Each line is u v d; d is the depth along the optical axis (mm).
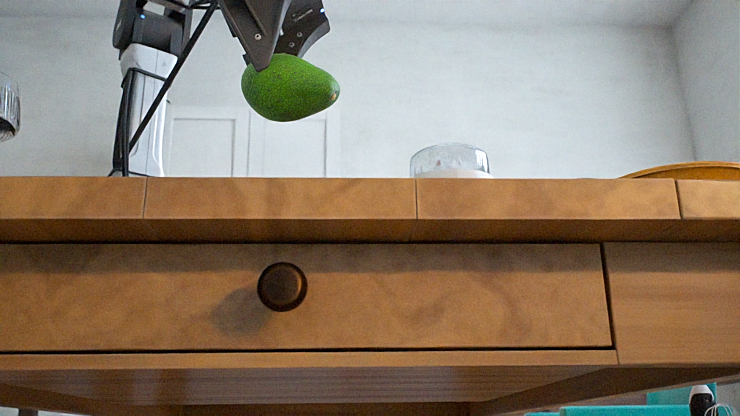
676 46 3789
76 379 507
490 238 477
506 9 3671
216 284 462
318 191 436
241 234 460
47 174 3404
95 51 3632
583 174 3532
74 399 1024
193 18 3711
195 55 3651
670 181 449
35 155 3432
